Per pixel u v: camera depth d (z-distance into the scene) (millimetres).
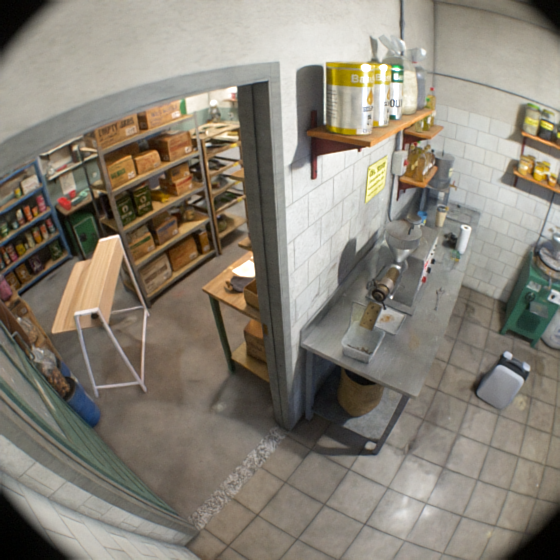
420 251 1615
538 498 1318
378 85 967
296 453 1958
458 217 2582
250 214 1140
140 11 419
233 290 1951
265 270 1247
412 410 2151
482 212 2659
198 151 2934
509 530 1207
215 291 1948
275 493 1726
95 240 3876
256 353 2348
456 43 1926
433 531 1380
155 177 4360
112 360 2566
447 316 1707
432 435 1963
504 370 1863
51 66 342
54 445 616
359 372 1482
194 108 4957
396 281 1611
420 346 1560
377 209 1962
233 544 1423
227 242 3965
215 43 604
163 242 3043
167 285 3212
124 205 2528
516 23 1464
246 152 992
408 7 1400
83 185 3840
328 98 929
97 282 1973
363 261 2012
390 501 1616
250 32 667
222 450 1975
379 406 2006
